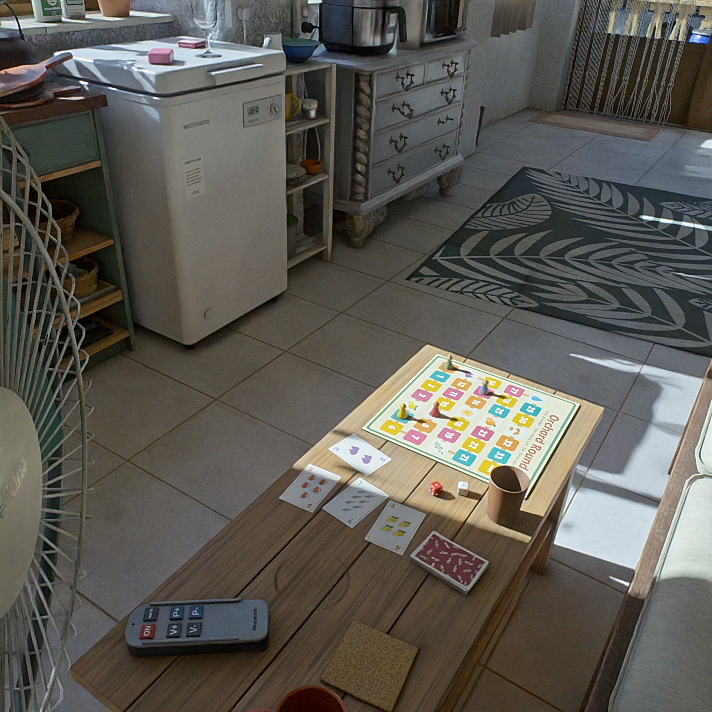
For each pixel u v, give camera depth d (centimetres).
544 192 368.0
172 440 179.8
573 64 537.1
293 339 226.6
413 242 302.0
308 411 193.0
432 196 356.3
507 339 232.2
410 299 254.8
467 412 124.2
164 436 181.1
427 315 244.6
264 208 221.5
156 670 79.3
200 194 194.3
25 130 162.0
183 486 165.3
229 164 200.5
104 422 185.2
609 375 215.3
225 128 194.2
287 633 84.1
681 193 377.3
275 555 94.6
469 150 425.6
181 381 203.2
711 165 428.4
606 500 166.9
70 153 174.3
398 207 339.9
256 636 80.8
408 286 264.0
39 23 195.7
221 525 155.0
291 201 277.1
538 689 124.1
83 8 208.8
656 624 84.9
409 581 91.6
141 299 215.2
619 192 373.2
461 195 359.5
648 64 496.4
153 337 224.1
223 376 206.3
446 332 234.6
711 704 74.7
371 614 86.9
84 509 38.8
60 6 218.5
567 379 212.4
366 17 254.8
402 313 245.1
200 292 208.2
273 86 205.8
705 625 83.4
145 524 154.4
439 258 287.3
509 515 99.4
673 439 188.7
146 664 79.9
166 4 228.9
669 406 202.1
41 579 43.9
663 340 235.0
